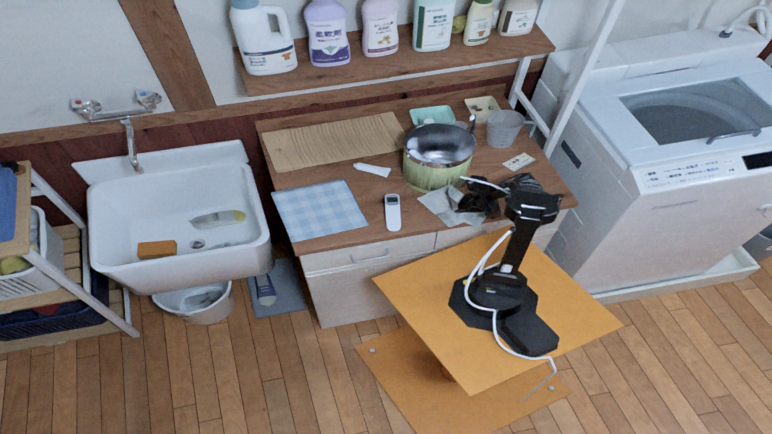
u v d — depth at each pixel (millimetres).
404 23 1614
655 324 2326
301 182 1731
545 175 1739
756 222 1907
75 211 2033
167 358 2256
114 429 2099
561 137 1827
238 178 2013
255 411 2128
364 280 1889
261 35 1368
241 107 1750
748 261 2362
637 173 1528
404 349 2253
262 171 2079
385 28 1446
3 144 1692
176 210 2100
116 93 1625
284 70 1482
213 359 2250
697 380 2190
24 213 1655
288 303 2391
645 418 2106
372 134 1835
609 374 2203
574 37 1814
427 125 1645
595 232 1798
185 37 1491
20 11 1357
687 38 1784
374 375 2192
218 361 2245
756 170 1557
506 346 1453
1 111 1603
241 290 2433
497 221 1694
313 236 1605
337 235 1611
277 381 2194
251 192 1873
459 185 1694
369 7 1388
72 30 1423
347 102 1842
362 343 2270
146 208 2055
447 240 1742
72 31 1425
